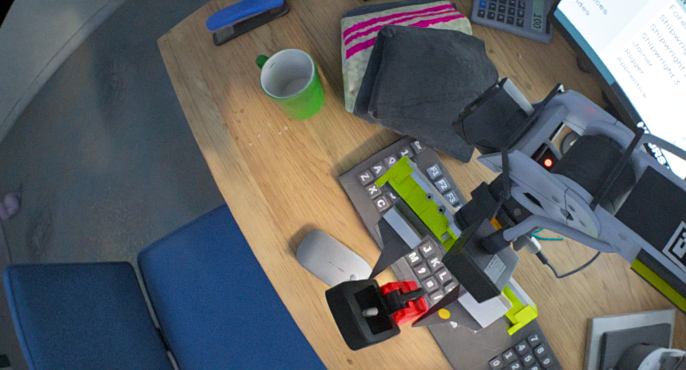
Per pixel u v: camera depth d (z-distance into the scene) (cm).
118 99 136.9
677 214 19.7
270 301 82.3
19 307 40.4
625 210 21.3
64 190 132.4
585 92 59.1
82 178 133.0
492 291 24.7
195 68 59.9
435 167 55.2
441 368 54.3
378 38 51.3
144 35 140.6
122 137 134.8
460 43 52.7
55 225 130.6
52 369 42.0
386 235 34.0
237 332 81.7
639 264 20.5
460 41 52.8
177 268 82.5
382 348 54.7
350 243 56.4
